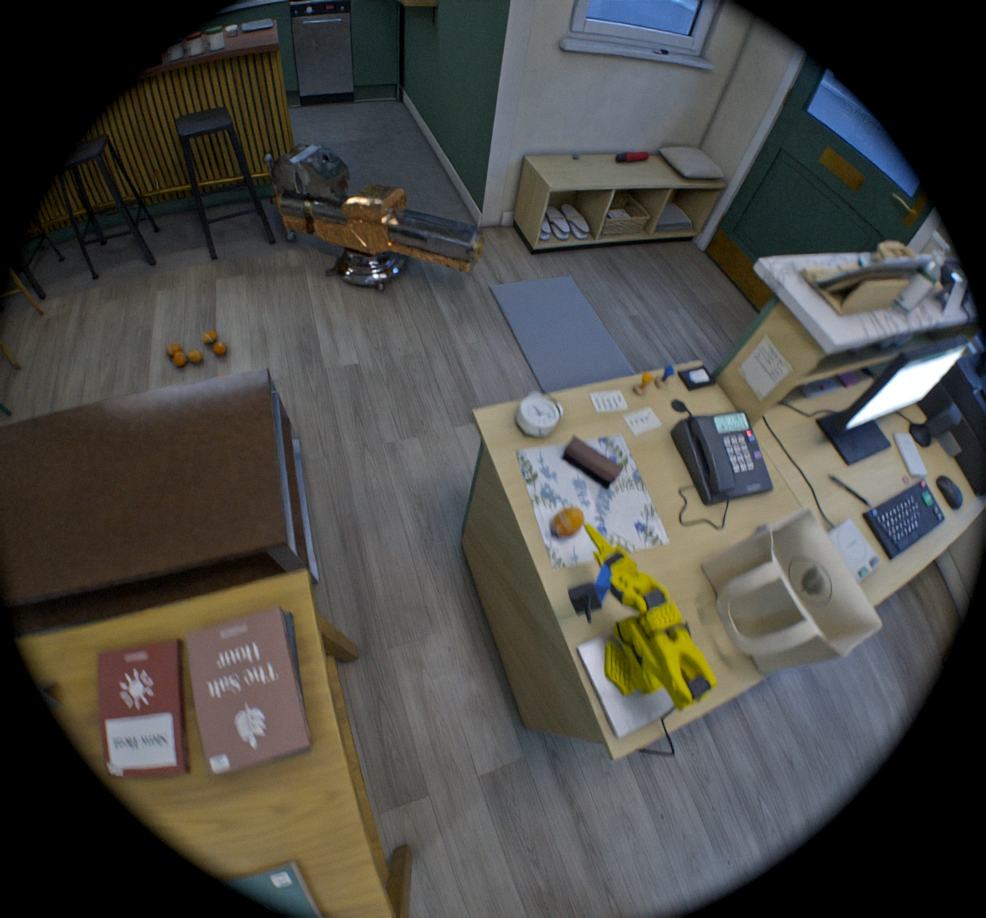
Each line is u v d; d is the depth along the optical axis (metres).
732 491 0.950
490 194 2.500
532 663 1.066
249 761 0.555
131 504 1.107
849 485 1.036
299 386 1.902
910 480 1.075
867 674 1.524
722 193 2.584
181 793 0.547
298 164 1.881
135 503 1.110
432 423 1.886
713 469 0.924
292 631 0.678
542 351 2.168
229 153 2.298
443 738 1.299
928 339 1.460
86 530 1.052
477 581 1.499
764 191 2.324
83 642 0.628
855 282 0.830
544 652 0.949
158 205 2.369
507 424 1.002
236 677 0.609
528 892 1.097
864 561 0.901
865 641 1.595
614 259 2.666
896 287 0.844
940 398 1.161
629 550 0.878
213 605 0.695
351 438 1.801
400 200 2.027
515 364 2.118
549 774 1.277
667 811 1.245
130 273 2.152
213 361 1.917
